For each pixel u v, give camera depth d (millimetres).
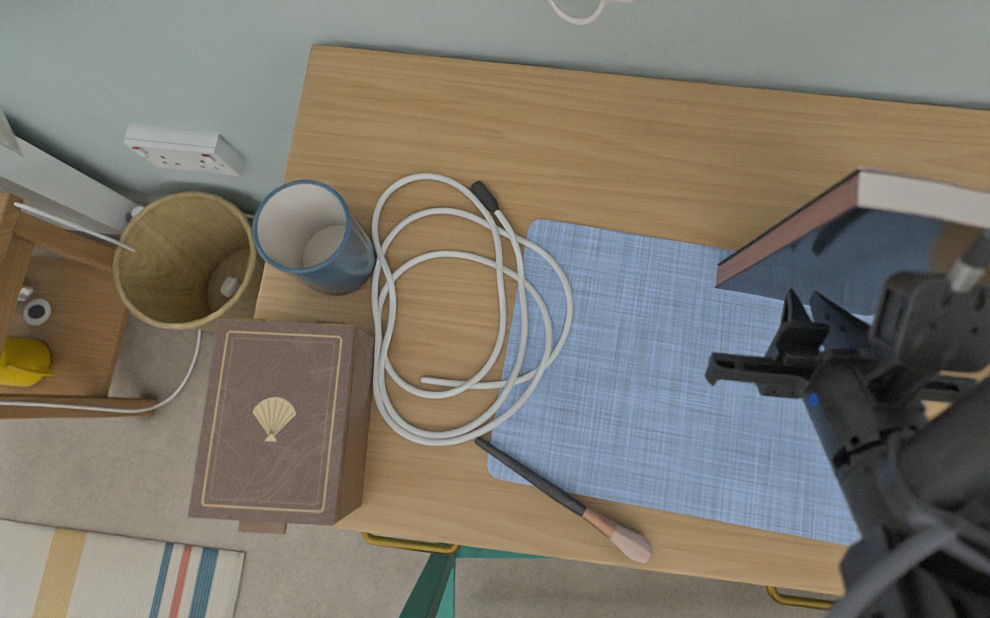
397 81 559
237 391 419
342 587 1165
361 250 464
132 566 1174
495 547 469
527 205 530
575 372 496
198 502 403
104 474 1217
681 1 474
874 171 308
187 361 1266
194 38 610
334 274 445
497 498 476
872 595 212
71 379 1101
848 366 328
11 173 860
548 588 1160
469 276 517
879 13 462
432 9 520
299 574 1171
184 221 1122
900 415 296
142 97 759
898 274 285
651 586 1159
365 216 530
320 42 590
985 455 226
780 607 1148
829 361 330
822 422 325
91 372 1103
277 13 552
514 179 536
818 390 335
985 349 271
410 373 499
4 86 776
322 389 418
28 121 884
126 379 1259
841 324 384
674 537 468
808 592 1153
